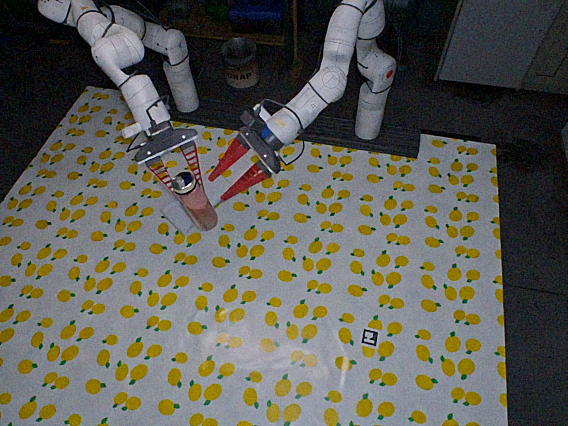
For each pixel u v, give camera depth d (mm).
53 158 1577
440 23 3122
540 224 2322
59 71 3249
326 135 1536
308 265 1289
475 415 1038
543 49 2642
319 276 1267
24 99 3078
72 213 1430
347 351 1139
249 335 1173
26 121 2944
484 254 1287
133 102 886
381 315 1192
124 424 1055
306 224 1372
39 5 998
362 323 1181
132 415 1067
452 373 1096
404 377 1096
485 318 1175
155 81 3133
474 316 1180
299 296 1233
